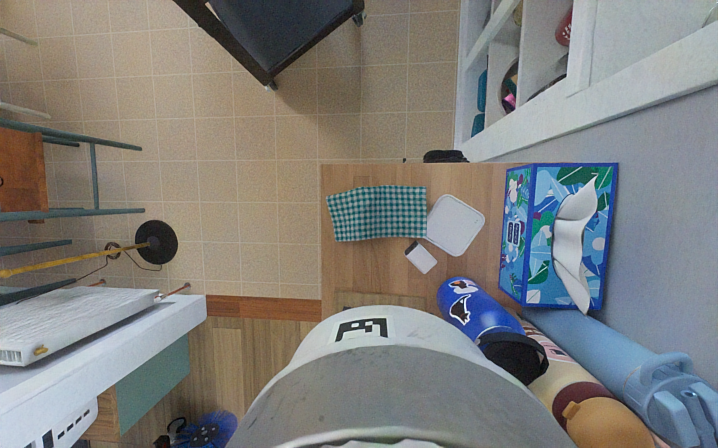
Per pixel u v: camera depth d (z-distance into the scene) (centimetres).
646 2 43.3
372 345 5.2
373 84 131.2
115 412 115.3
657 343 34.3
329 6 111.2
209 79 139.6
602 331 35.9
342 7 110.8
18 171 106.7
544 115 55.9
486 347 32.1
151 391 133.6
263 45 115.8
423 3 124.8
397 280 53.7
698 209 30.1
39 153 105.7
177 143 145.4
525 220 42.4
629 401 29.1
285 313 149.7
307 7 112.2
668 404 25.9
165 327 125.3
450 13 124.1
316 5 111.7
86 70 146.2
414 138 132.1
